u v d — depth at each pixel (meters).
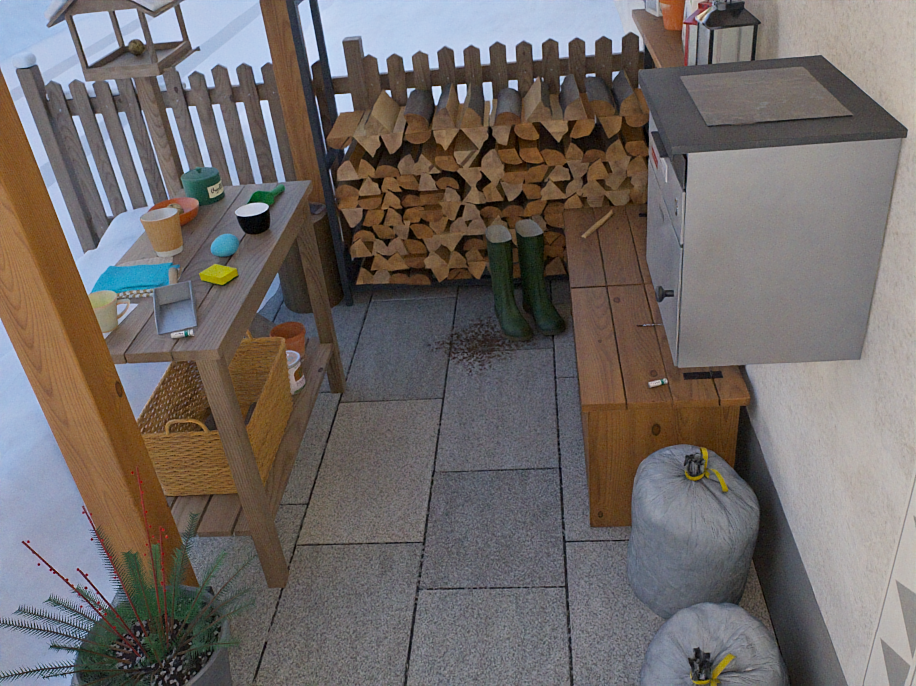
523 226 3.326
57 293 1.608
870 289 1.325
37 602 2.270
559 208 3.346
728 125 1.265
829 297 1.337
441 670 2.055
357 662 2.099
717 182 1.246
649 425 2.196
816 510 1.687
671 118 1.317
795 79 1.412
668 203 1.407
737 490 1.947
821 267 1.310
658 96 1.415
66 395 1.710
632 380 2.222
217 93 3.544
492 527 2.444
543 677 2.011
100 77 2.765
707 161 1.229
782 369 1.885
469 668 2.052
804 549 1.783
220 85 3.525
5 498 2.420
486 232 3.277
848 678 1.544
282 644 2.167
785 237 1.286
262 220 2.363
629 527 2.391
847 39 1.394
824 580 1.657
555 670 2.024
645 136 3.484
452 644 2.116
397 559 2.375
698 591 1.988
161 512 1.986
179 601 1.887
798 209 1.261
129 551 1.902
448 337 3.344
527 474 2.621
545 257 3.470
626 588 2.210
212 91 3.559
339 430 2.904
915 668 1.243
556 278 3.523
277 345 2.582
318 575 2.354
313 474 2.721
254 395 2.745
